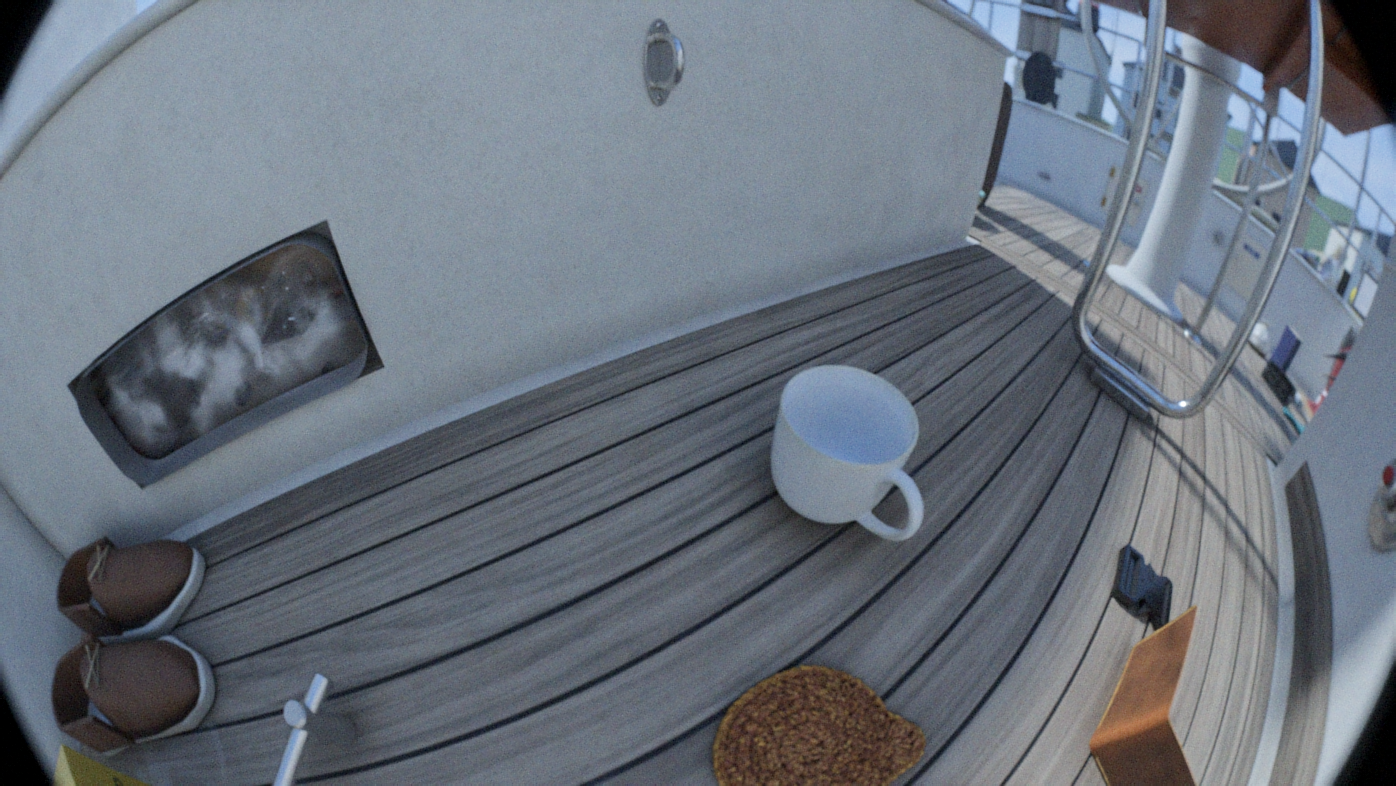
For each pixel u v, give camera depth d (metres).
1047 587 0.231
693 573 0.261
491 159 0.276
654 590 0.251
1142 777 0.082
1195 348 0.529
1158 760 0.078
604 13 0.245
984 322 0.507
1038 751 0.145
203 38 0.080
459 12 0.192
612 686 0.204
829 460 0.231
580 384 0.395
